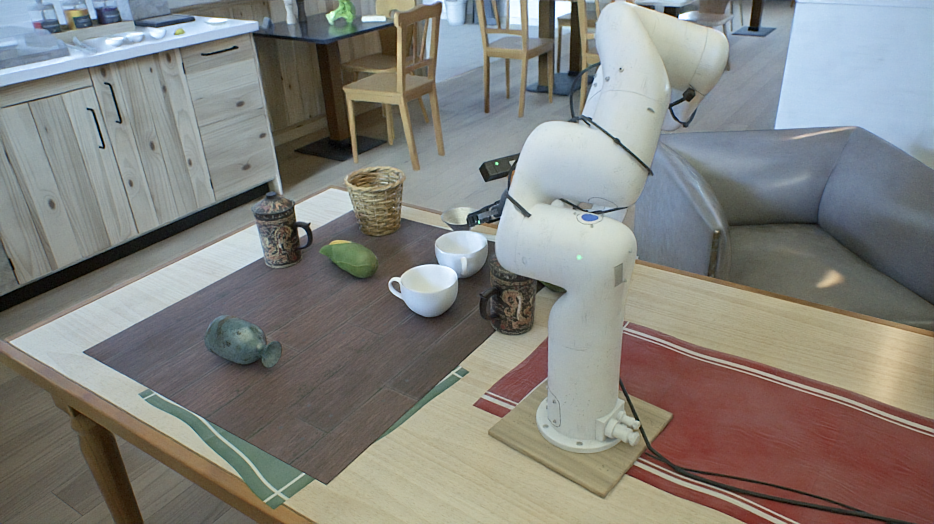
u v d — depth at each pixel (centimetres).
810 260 188.0
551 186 85.5
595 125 82.4
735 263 191.8
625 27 83.1
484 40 476.6
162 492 189.5
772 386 103.5
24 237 270.3
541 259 82.4
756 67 587.0
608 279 79.5
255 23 330.9
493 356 112.8
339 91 423.6
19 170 263.1
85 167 284.0
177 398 105.9
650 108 81.5
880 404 99.1
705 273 164.3
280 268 141.7
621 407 93.3
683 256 177.7
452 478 89.8
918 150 258.9
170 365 113.5
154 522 180.4
